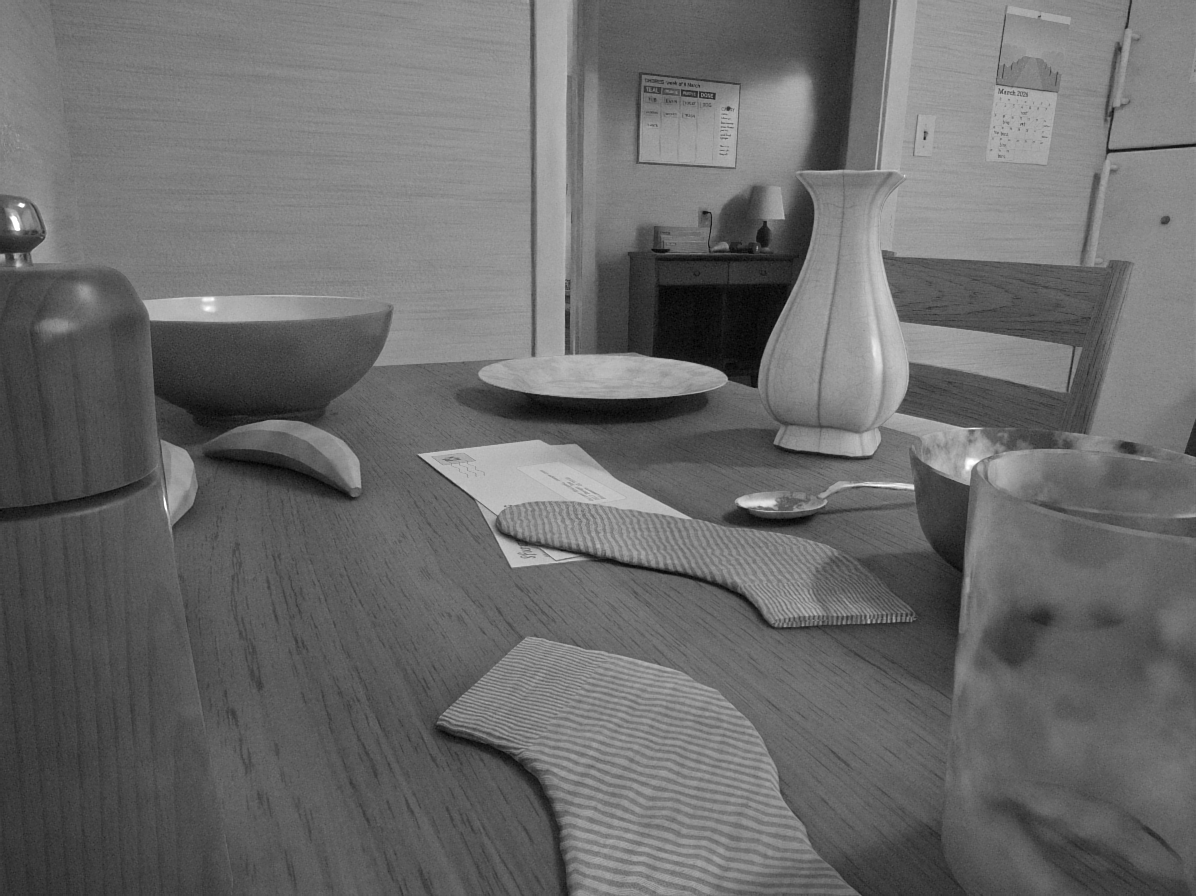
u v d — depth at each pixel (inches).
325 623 14.80
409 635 14.43
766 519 20.56
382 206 71.28
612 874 8.93
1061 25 100.02
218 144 64.87
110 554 6.82
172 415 30.21
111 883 7.18
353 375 28.92
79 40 59.57
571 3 223.66
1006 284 40.10
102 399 6.56
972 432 18.57
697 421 30.87
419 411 31.63
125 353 6.71
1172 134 101.16
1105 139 108.65
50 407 6.28
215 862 8.16
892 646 14.38
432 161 72.21
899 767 11.13
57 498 6.46
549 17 73.03
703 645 14.28
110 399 6.63
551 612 15.39
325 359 27.06
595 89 163.01
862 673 13.48
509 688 12.50
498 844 9.60
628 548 17.93
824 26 183.02
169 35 61.83
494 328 78.25
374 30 67.79
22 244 6.54
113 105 61.35
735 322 189.87
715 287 172.94
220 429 28.33
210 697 12.44
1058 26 99.85
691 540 18.49
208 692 12.58
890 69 90.31
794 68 182.21
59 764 6.81
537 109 74.48
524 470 24.06
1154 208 103.84
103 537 6.75
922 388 43.89
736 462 25.54
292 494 21.75
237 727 11.72
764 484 23.39
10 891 6.97
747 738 11.38
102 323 6.47
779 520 20.51
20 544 6.40
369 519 20.03
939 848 9.68
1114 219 108.44
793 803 10.39
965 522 14.88
